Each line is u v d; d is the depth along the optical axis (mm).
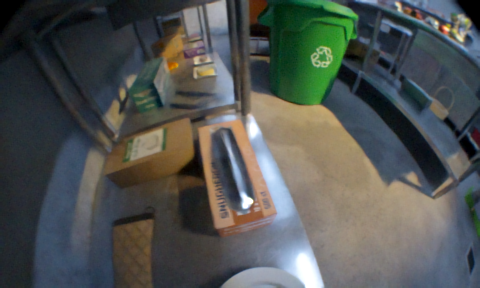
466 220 442
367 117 1007
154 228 422
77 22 271
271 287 317
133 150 451
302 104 1061
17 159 169
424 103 731
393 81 961
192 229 418
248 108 604
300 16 537
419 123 635
